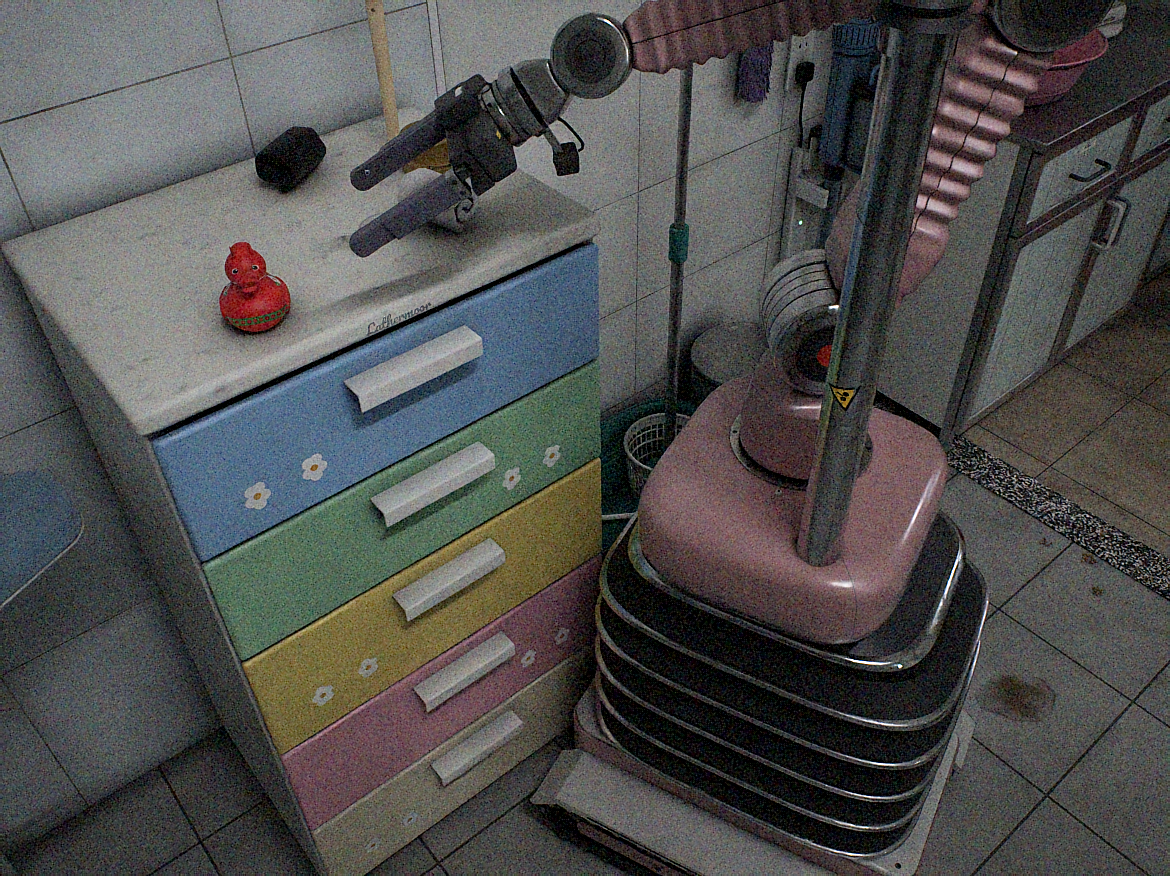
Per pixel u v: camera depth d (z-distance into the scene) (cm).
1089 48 205.7
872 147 80.7
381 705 145.2
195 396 99.6
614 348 213.9
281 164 126.0
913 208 83.5
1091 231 231.1
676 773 155.5
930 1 71.0
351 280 113.7
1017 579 217.4
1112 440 249.8
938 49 73.6
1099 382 266.9
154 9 121.2
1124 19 239.3
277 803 171.5
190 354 103.9
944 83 93.3
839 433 99.1
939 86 76.7
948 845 173.6
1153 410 258.0
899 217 83.2
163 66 125.2
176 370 101.9
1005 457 246.0
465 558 138.6
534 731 178.8
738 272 229.0
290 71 136.2
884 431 127.8
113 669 169.3
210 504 107.0
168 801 182.5
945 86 93.2
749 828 159.3
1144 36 231.1
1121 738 188.2
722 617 128.3
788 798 143.7
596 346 135.2
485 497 136.3
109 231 123.2
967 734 176.0
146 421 97.4
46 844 176.7
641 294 210.5
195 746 190.9
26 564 114.3
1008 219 204.5
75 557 153.3
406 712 150.2
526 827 177.7
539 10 158.1
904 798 135.3
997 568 219.8
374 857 165.6
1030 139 192.9
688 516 117.8
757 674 130.4
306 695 133.2
